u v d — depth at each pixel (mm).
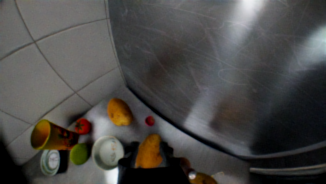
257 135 88
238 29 57
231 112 102
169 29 96
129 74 264
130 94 323
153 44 124
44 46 63
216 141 184
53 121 88
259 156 111
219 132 148
